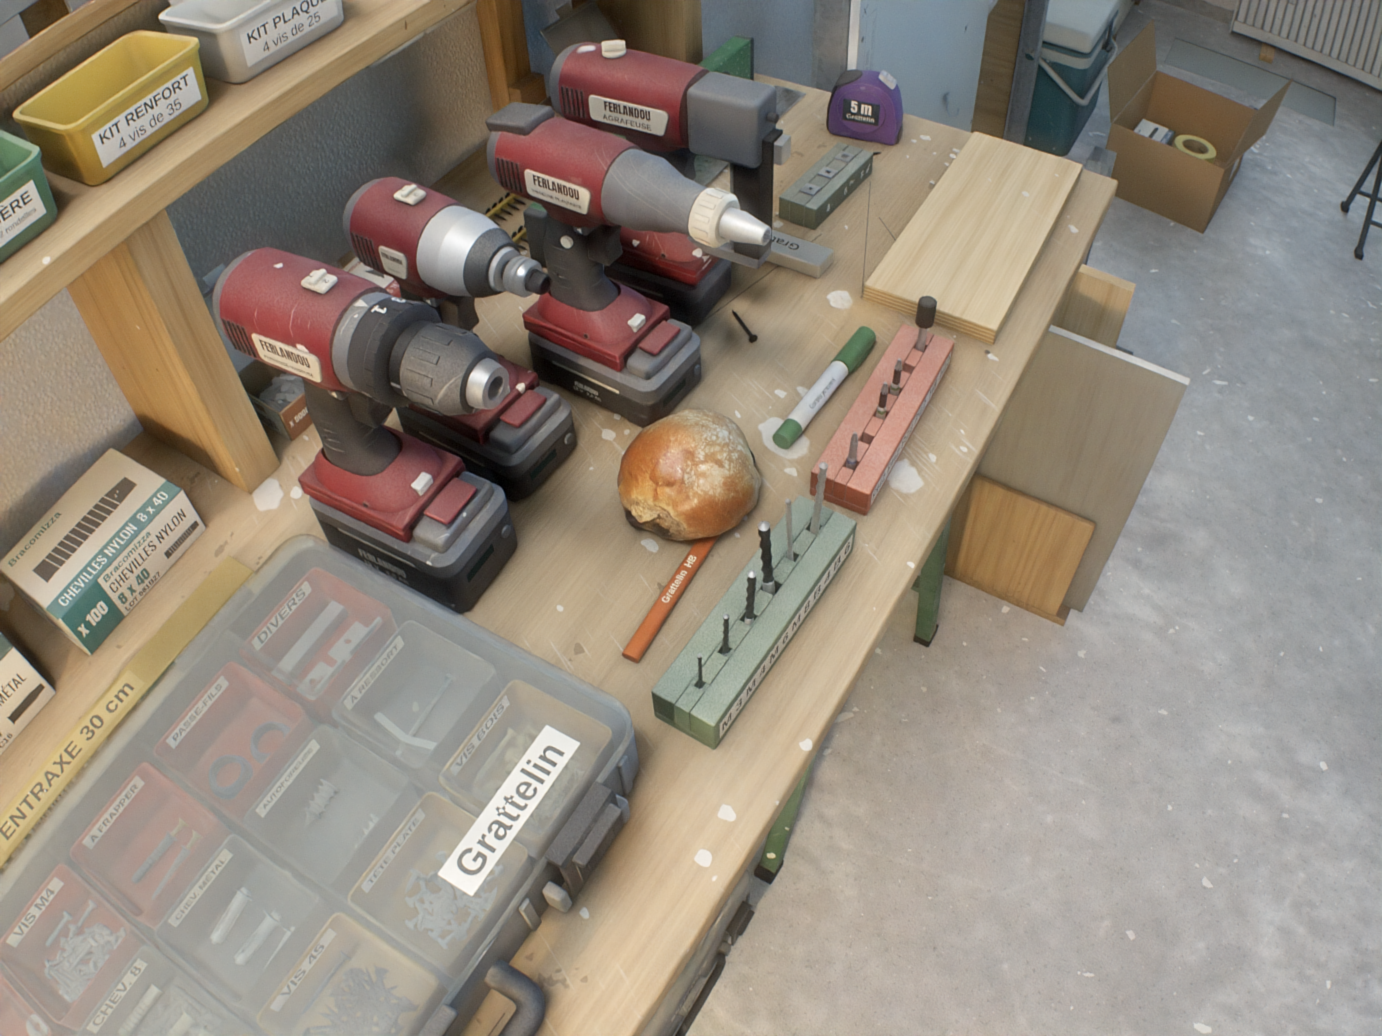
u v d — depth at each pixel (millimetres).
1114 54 2545
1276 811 1416
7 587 724
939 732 1549
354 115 959
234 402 719
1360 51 2789
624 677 661
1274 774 1456
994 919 1358
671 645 674
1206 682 1570
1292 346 2066
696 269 818
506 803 522
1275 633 1618
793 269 910
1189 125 2527
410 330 536
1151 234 2322
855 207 971
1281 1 2858
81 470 837
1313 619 1629
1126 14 2966
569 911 564
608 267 859
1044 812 1454
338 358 542
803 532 686
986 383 814
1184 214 2325
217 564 731
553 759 537
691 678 620
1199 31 3078
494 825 514
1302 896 1324
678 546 725
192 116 607
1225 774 1465
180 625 690
